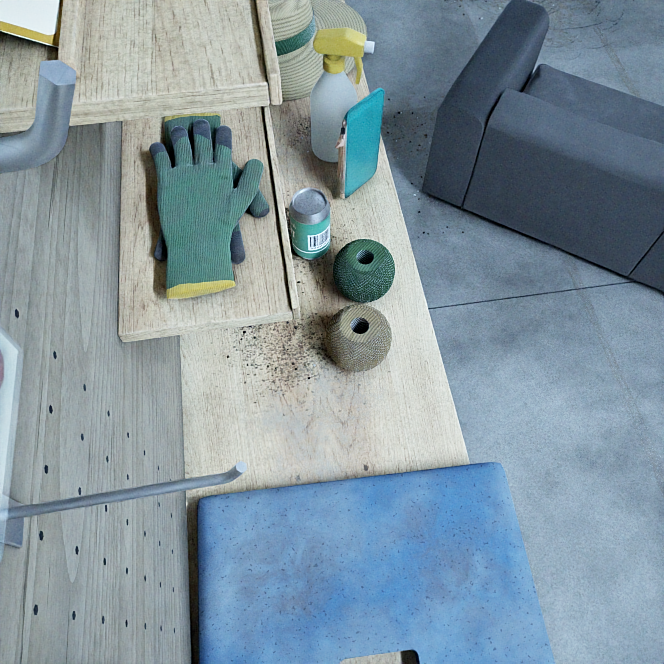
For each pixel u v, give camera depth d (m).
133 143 0.725
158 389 0.750
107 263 0.598
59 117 0.104
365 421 0.887
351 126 0.940
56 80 0.099
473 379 1.887
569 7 2.814
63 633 0.384
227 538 0.778
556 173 1.838
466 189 2.091
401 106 2.483
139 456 0.621
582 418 1.827
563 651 1.523
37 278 0.419
